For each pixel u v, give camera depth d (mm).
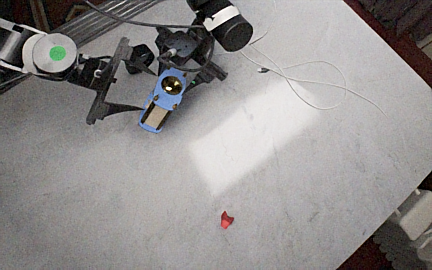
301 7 809
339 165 592
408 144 607
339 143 616
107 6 792
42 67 363
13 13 1775
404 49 1561
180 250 518
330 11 799
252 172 592
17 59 394
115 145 626
